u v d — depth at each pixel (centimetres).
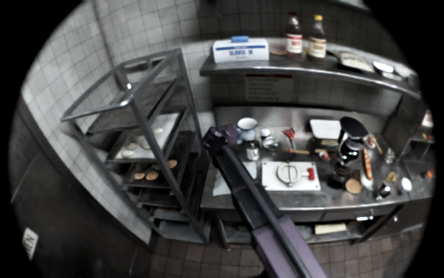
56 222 60.9
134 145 88.5
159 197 115.2
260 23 73.7
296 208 80.3
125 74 93.8
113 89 102.3
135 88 52.7
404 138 76.8
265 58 69.8
